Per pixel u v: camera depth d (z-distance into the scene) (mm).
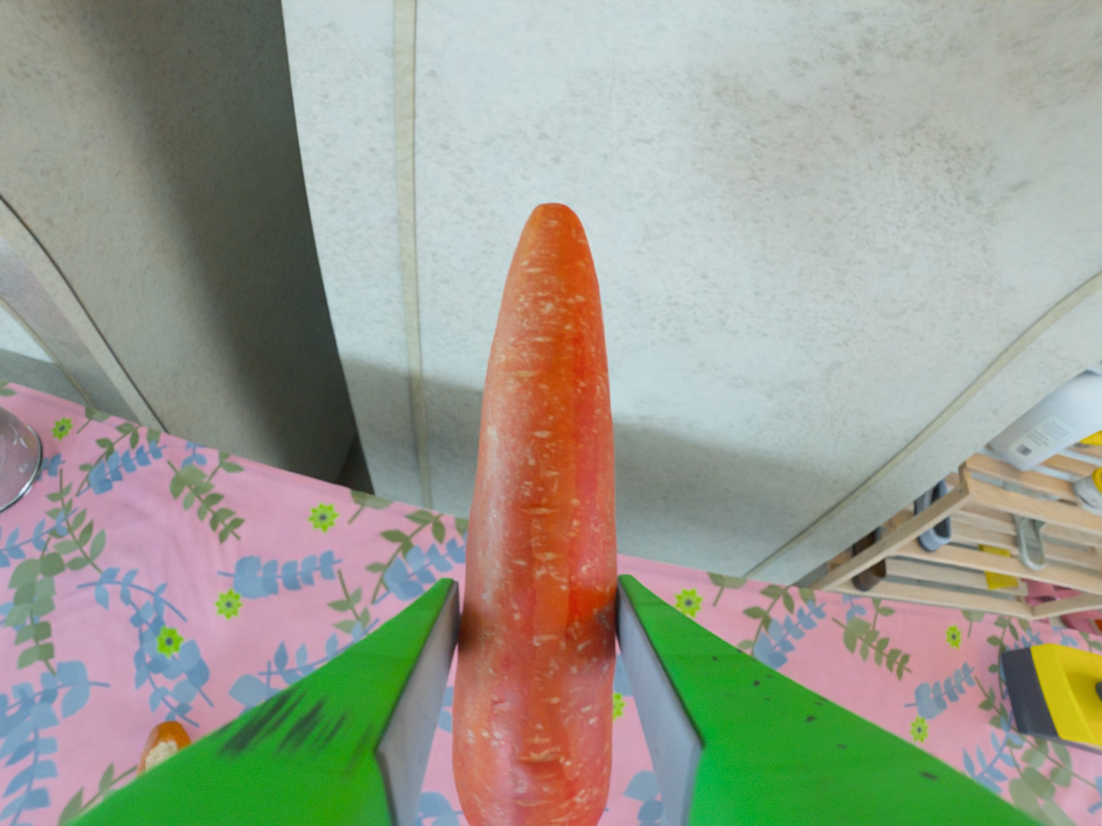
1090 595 1124
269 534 399
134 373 486
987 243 282
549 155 317
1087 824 349
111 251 408
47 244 337
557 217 129
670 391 477
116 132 369
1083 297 288
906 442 464
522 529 116
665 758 77
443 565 407
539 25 250
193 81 436
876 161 266
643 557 787
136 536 378
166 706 320
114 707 312
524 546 116
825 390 434
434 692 99
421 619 110
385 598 389
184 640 347
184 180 481
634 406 504
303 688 76
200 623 356
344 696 75
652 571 424
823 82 239
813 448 502
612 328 429
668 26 237
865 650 405
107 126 358
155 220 457
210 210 545
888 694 386
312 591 383
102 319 420
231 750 57
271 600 375
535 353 122
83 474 394
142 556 371
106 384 462
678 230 344
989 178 249
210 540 389
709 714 69
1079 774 365
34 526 364
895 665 399
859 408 442
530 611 115
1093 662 361
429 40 265
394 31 260
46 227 332
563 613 116
